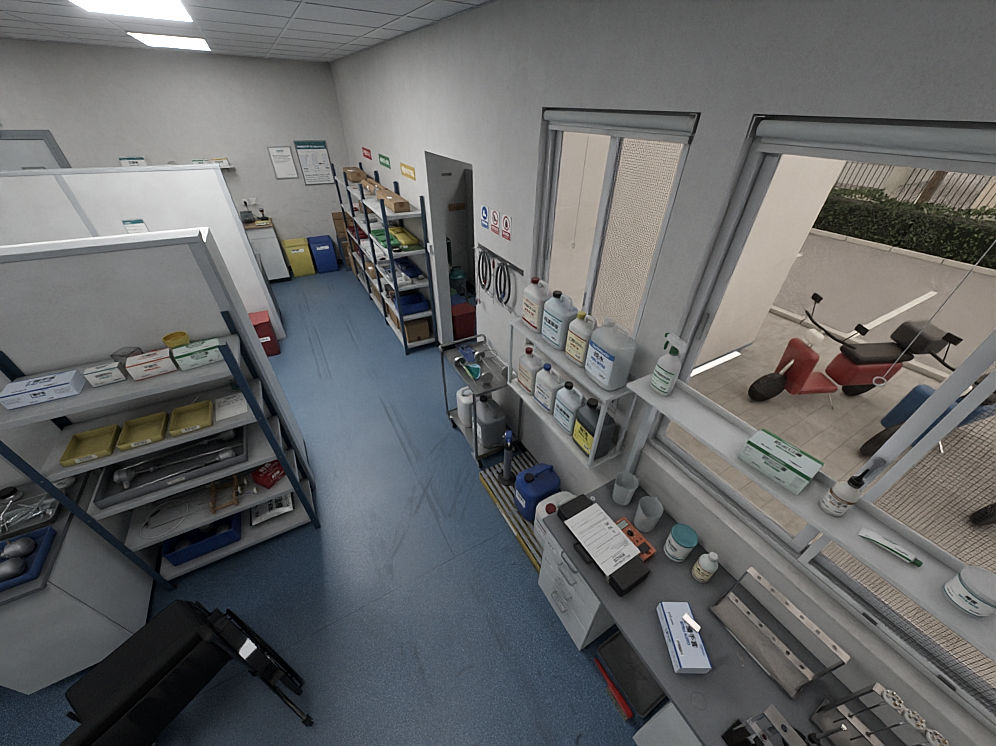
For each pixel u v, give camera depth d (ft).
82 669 6.257
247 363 7.177
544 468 8.376
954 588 2.845
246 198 19.000
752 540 4.953
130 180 10.948
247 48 13.687
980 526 3.153
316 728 5.977
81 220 10.874
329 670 6.589
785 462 3.632
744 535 5.009
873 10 2.739
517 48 6.170
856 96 2.941
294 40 11.428
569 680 6.568
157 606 7.337
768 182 3.847
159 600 7.425
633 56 4.455
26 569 5.213
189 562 7.603
